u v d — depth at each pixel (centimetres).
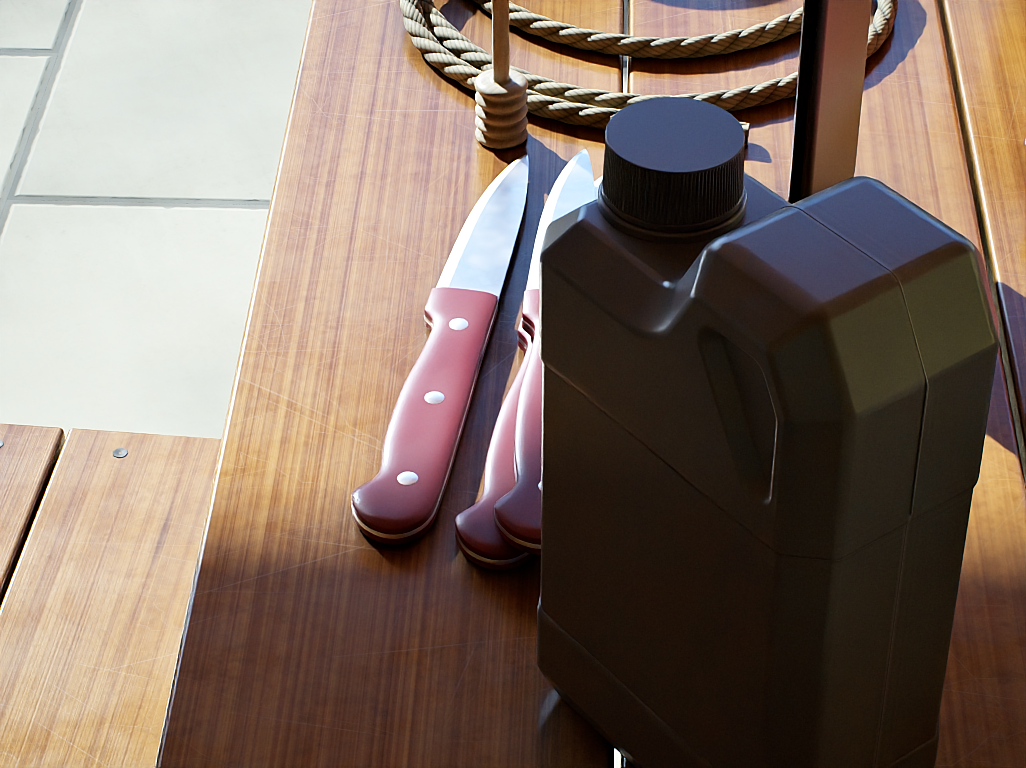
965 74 101.5
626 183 62.4
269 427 83.9
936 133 98.1
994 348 59.4
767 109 99.5
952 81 103.0
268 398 85.1
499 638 76.1
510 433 82.1
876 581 61.7
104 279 212.5
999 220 93.5
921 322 58.2
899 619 63.3
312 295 89.7
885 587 62.1
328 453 82.9
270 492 81.4
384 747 72.6
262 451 83.0
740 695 64.3
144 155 227.4
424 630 76.4
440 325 86.8
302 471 82.2
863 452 58.2
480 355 85.9
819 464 58.2
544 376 66.3
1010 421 84.3
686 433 61.4
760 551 60.8
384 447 81.7
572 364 64.7
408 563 78.7
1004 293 89.9
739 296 58.0
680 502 63.1
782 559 60.3
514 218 92.4
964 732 73.1
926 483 60.6
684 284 60.1
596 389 64.1
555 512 68.7
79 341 205.8
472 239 91.4
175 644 114.3
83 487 122.8
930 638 64.8
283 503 80.9
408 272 90.8
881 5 104.0
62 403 199.5
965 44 103.4
